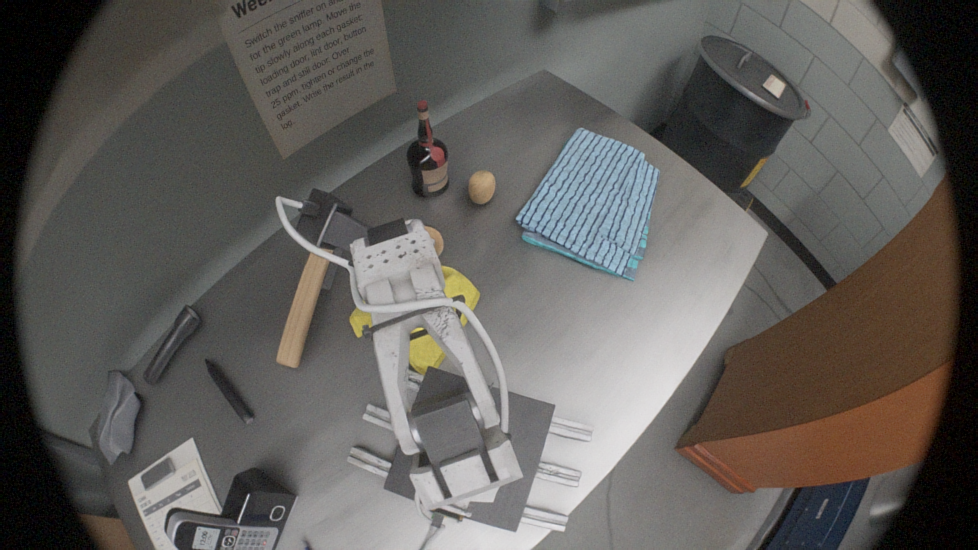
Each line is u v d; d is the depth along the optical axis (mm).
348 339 470
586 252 516
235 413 413
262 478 354
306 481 383
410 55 517
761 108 920
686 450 1129
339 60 433
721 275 524
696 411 1268
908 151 666
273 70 370
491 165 608
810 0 709
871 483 580
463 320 484
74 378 307
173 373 429
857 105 840
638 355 467
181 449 374
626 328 484
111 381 391
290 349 416
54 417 254
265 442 400
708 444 1013
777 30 974
